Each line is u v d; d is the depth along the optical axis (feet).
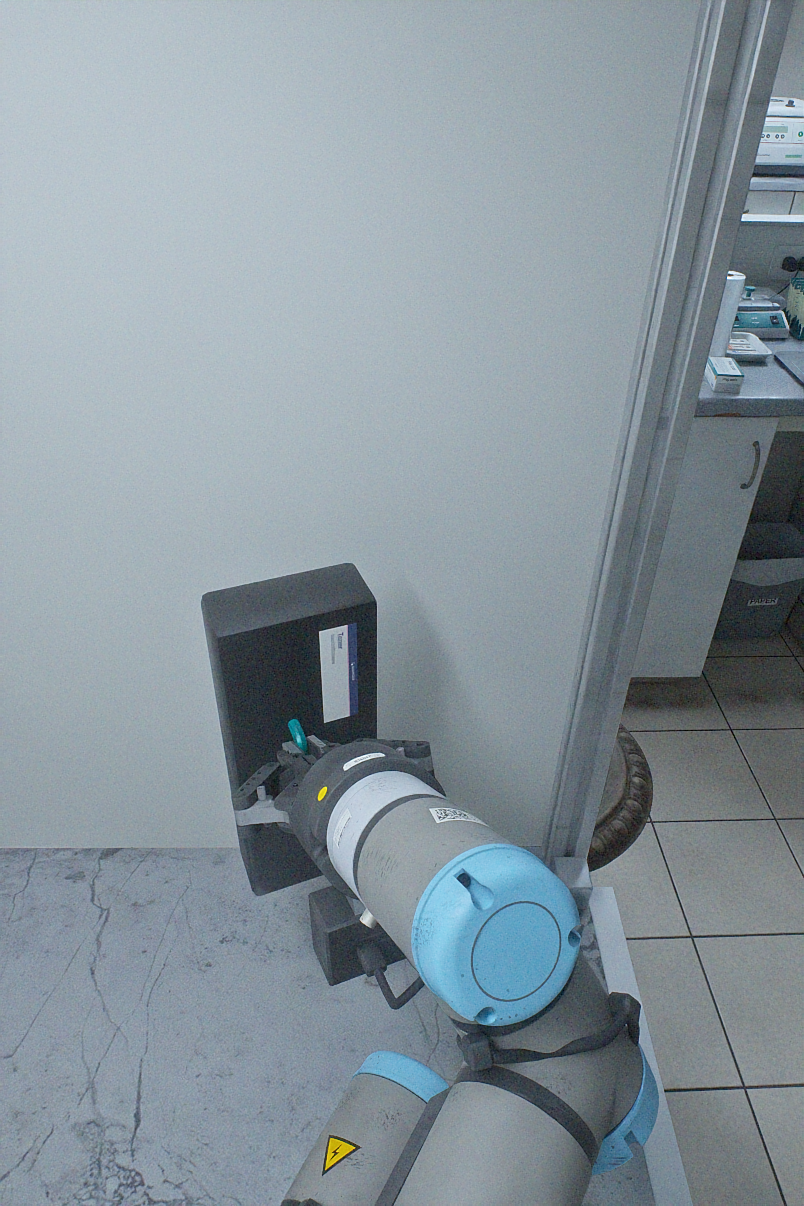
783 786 6.964
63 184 1.802
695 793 6.879
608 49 1.682
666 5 1.642
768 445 6.148
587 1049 1.120
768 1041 5.281
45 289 1.928
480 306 1.974
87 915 2.876
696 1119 4.907
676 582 6.837
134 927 2.845
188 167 1.788
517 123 1.754
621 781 4.375
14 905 2.899
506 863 1.038
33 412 2.102
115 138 1.753
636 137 1.775
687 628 7.126
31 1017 2.594
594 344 2.034
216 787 2.921
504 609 2.497
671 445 2.051
